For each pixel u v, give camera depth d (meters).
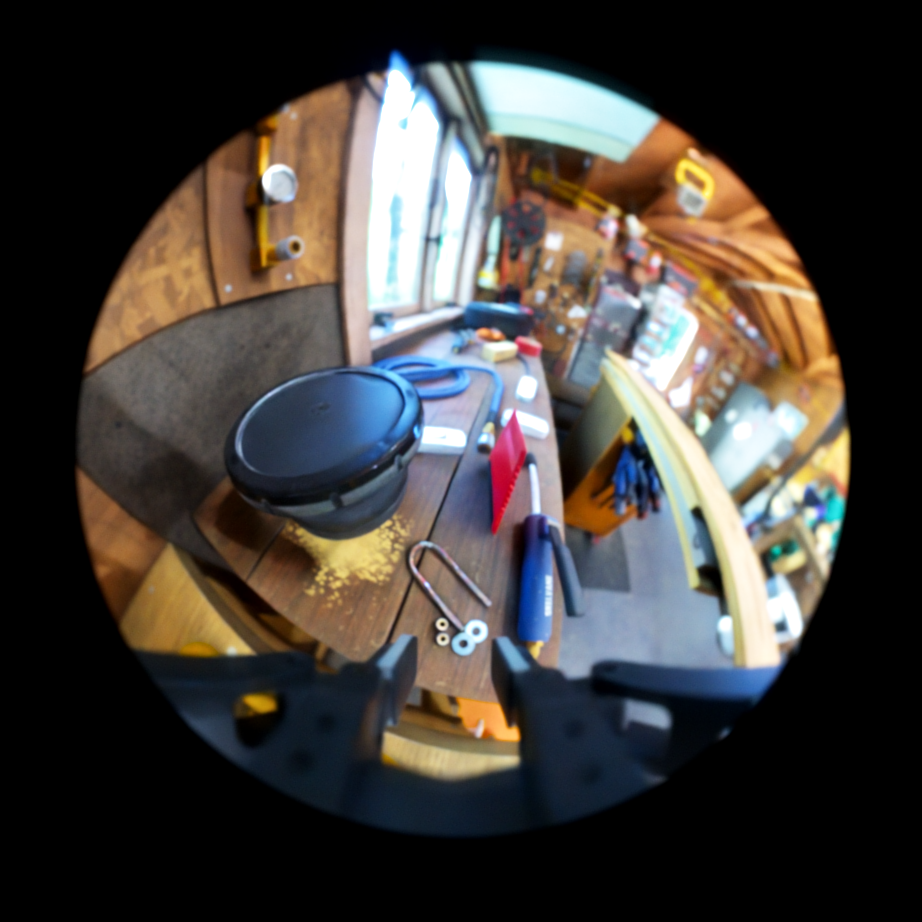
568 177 0.858
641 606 0.822
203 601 0.089
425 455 0.302
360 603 0.151
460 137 0.310
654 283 1.570
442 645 0.133
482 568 0.197
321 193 0.145
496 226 1.160
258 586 0.129
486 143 0.354
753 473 1.463
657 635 0.668
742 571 0.115
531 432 0.377
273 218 0.112
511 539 0.226
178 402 0.112
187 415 0.127
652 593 0.876
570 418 1.956
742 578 0.108
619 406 0.786
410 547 0.202
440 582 0.181
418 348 0.651
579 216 1.273
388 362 0.500
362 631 0.133
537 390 0.542
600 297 1.943
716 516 0.190
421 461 0.292
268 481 0.098
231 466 0.097
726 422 2.143
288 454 0.121
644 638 0.672
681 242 0.998
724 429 2.183
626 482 0.660
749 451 1.539
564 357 2.483
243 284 0.133
